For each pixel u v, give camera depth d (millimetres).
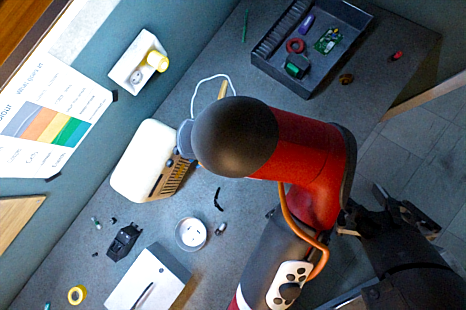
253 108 192
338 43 703
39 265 755
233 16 780
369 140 1439
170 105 764
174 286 596
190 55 743
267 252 293
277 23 693
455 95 1402
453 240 1287
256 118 188
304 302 1355
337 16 708
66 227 749
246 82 734
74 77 448
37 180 529
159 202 718
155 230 706
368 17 642
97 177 724
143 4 478
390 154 1407
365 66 682
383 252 252
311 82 697
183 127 298
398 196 1364
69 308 711
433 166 1360
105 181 759
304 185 241
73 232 749
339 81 678
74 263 732
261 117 191
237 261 653
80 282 718
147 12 499
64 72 425
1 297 689
